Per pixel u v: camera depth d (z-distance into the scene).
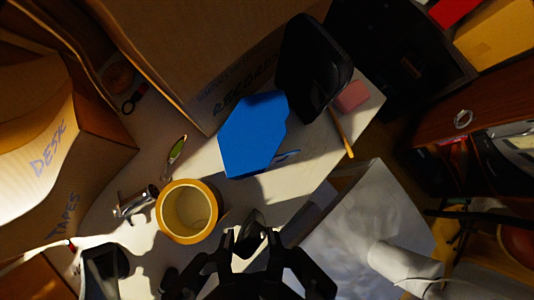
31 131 0.130
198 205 0.269
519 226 0.445
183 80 0.100
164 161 0.274
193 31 0.082
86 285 0.118
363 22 0.714
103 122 0.206
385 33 0.674
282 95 0.201
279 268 0.122
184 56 0.089
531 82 0.377
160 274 0.246
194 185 0.227
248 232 0.170
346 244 0.406
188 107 0.177
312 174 0.293
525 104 0.344
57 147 0.133
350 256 0.403
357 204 0.424
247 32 0.112
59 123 0.137
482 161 0.489
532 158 0.374
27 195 0.120
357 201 0.425
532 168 0.387
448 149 0.784
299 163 0.294
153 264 0.248
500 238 0.643
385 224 0.423
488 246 0.860
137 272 0.242
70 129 0.139
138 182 0.265
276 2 0.109
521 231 0.609
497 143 0.398
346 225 0.413
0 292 0.197
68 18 0.174
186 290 0.103
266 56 0.232
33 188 0.121
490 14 0.334
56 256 0.213
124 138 0.241
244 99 0.196
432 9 0.391
